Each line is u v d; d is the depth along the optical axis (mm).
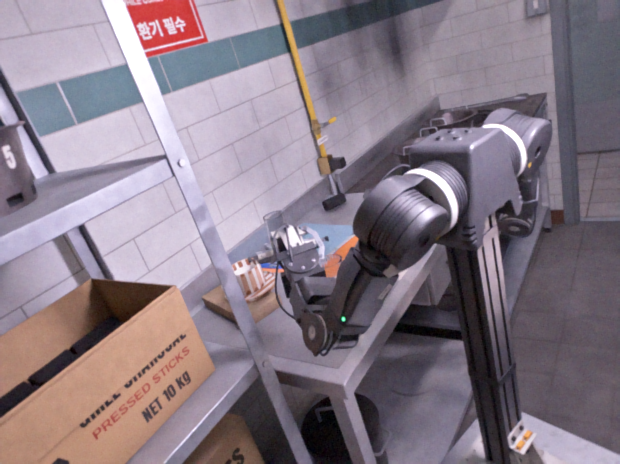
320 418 1365
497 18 2426
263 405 1583
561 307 2121
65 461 629
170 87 1264
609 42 3211
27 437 583
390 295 1060
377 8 2235
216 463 881
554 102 2479
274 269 1358
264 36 1574
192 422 746
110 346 674
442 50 2648
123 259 1153
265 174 1583
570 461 979
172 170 689
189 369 805
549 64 2405
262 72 1567
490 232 722
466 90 2686
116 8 612
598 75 3337
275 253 860
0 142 615
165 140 676
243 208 1497
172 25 1263
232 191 1457
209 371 843
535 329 2041
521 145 711
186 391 799
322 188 1797
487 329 774
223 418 954
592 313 2029
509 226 936
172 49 1263
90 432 658
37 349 848
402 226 573
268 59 1592
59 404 615
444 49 2640
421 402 1594
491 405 861
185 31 1299
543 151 773
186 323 793
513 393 876
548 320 2068
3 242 511
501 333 798
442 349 1802
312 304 748
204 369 833
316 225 1569
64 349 888
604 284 2178
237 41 1470
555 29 2308
